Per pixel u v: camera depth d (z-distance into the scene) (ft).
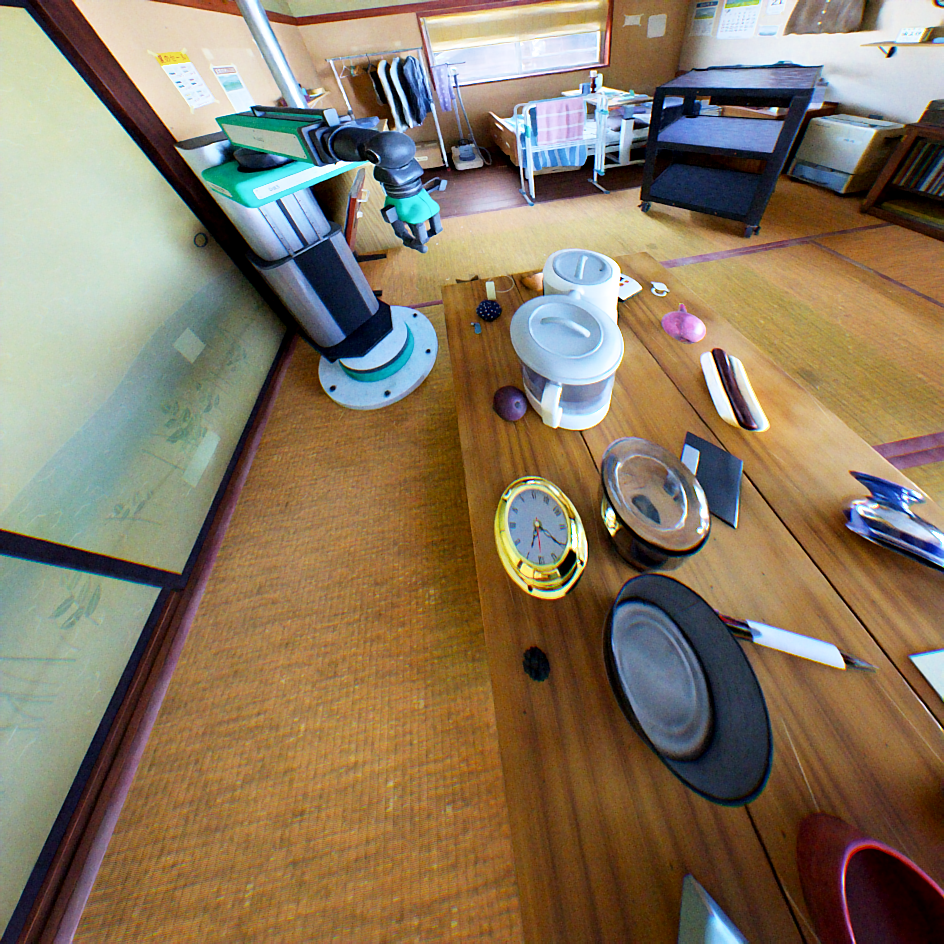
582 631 1.204
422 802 1.824
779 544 1.342
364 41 9.468
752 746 0.790
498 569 1.368
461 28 9.667
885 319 4.140
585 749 1.008
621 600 1.254
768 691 1.059
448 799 1.823
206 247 3.848
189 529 2.846
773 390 1.872
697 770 0.889
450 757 1.929
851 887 0.811
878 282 4.670
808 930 0.783
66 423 2.230
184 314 3.335
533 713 1.071
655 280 2.752
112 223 2.865
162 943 1.597
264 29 2.677
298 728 2.070
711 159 8.958
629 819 0.913
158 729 2.123
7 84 2.386
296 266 3.578
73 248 2.530
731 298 4.712
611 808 0.928
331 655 2.306
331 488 3.194
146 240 3.135
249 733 2.073
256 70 6.079
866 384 3.487
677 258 5.605
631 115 8.177
